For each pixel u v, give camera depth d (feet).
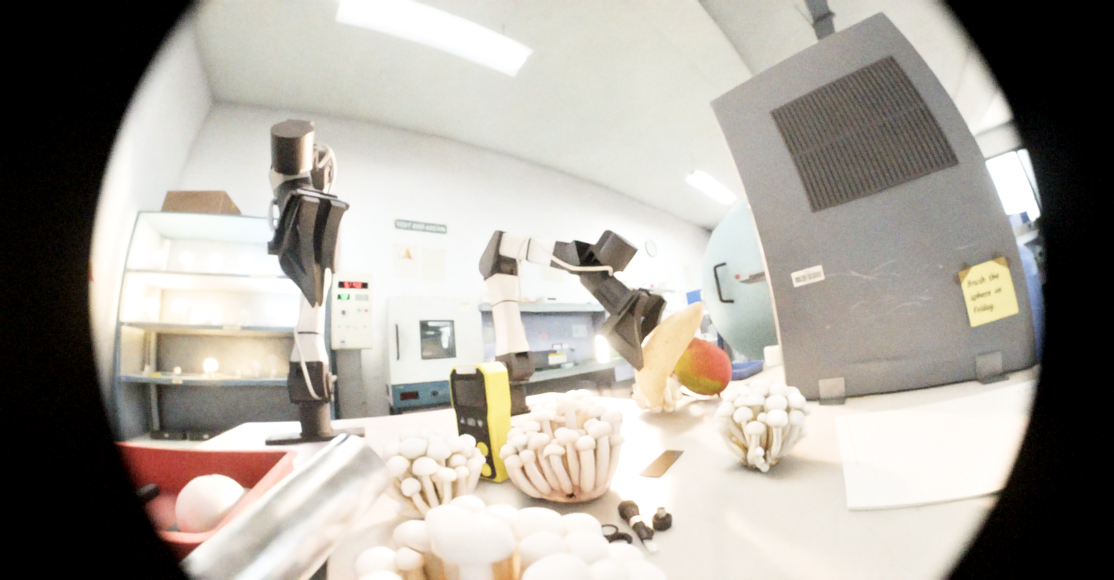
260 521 0.171
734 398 0.871
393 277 7.293
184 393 3.242
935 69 4.367
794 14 4.612
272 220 0.823
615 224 13.792
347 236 6.660
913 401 0.711
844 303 1.097
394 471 0.578
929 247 0.766
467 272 8.729
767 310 3.503
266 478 0.439
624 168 12.481
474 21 5.137
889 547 0.237
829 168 1.128
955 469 0.283
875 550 0.250
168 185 3.247
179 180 3.626
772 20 4.969
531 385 9.202
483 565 0.205
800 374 1.247
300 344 1.370
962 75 3.899
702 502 0.632
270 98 5.137
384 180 7.559
